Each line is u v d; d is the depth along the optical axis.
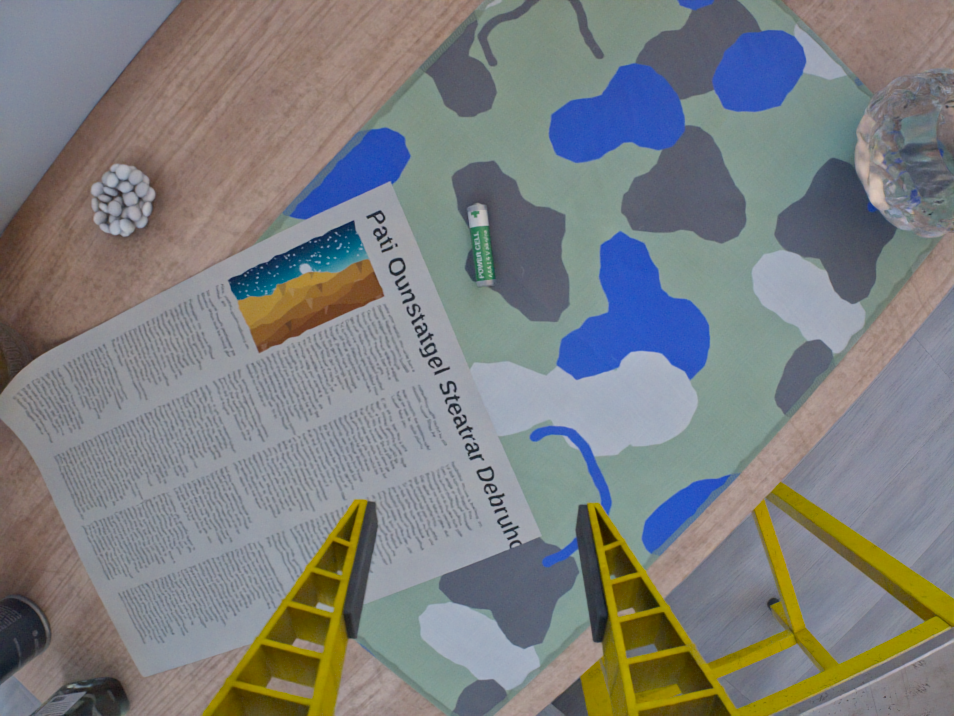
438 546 0.343
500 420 0.336
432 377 0.335
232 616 0.353
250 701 0.100
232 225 0.334
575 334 0.330
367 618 0.349
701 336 0.328
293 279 0.333
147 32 0.322
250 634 0.354
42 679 0.365
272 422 0.341
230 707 0.099
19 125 0.293
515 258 0.328
